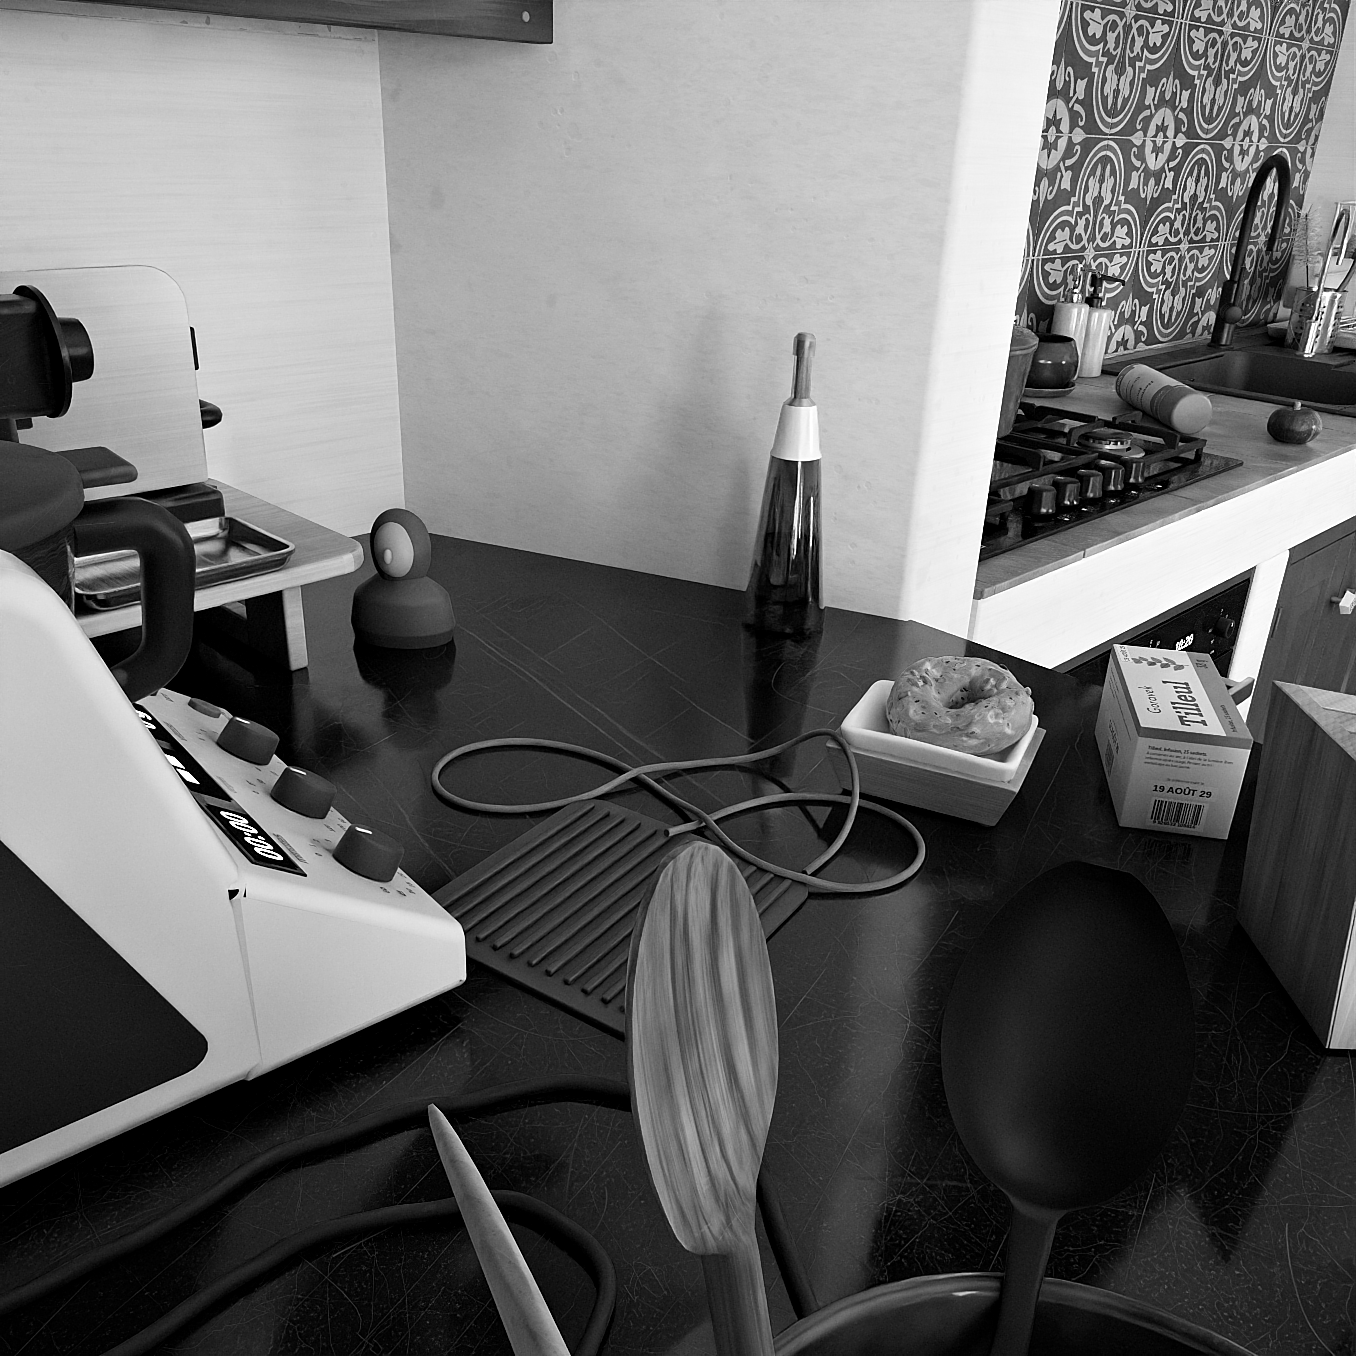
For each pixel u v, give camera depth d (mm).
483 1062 561
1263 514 1652
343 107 1098
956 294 986
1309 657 2061
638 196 1052
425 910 571
